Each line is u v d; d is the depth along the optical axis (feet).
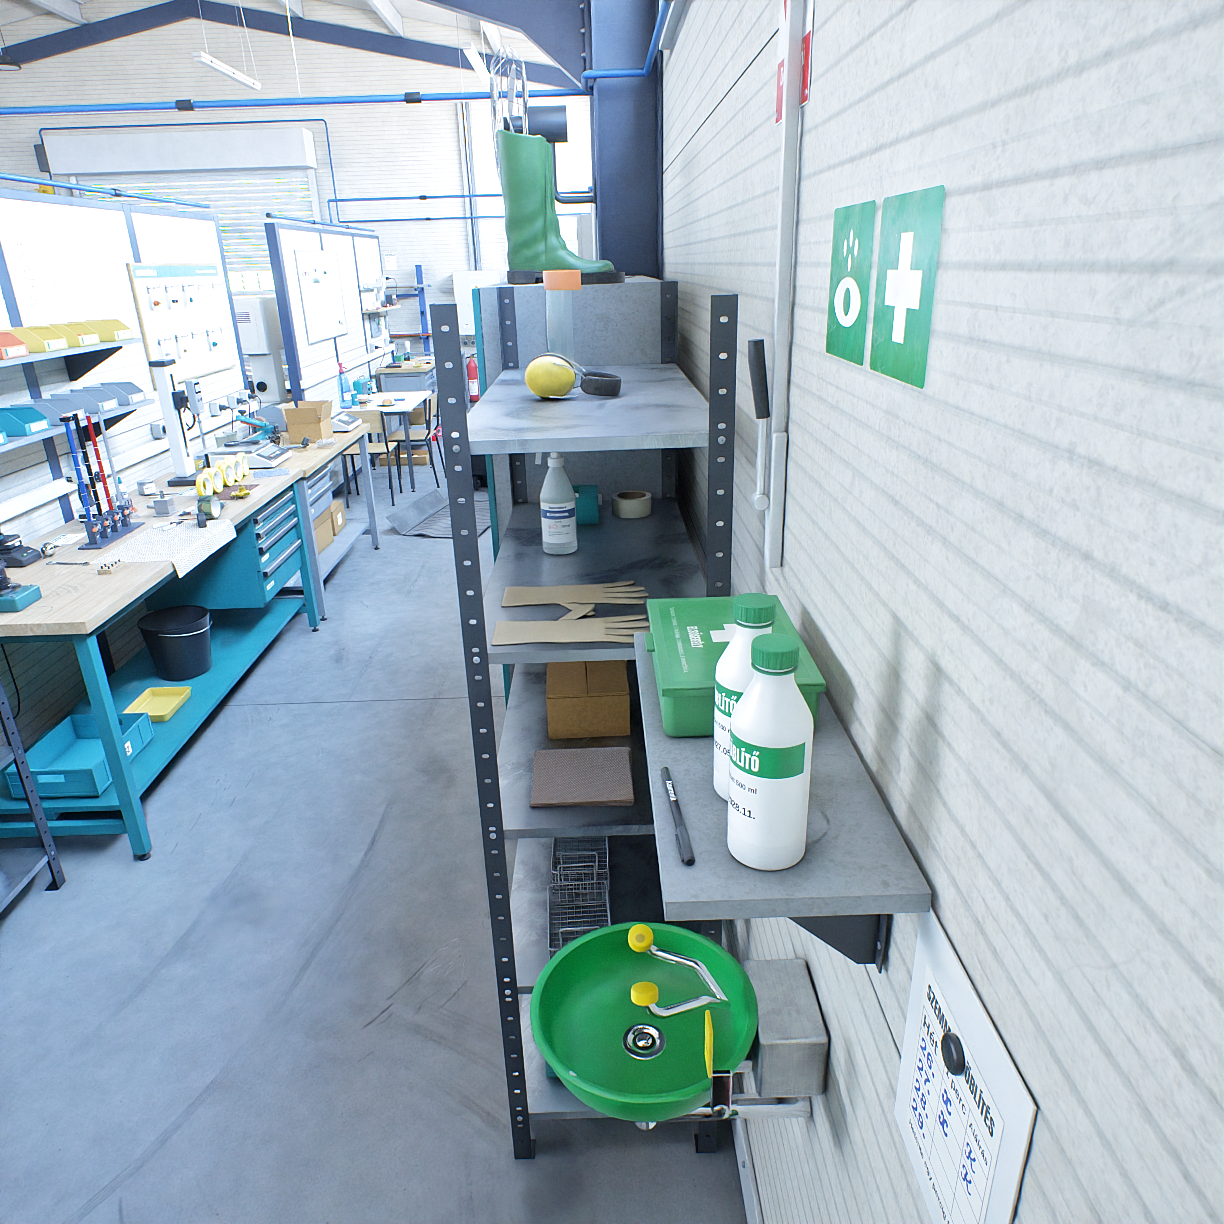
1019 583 1.834
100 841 10.105
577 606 5.415
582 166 36.727
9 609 8.808
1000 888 1.971
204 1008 7.754
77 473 10.600
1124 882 1.493
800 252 3.657
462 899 8.986
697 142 6.947
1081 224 1.558
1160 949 1.397
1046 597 1.724
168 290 15.613
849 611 3.103
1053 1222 1.775
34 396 11.882
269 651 15.038
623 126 10.352
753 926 5.474
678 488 9.612
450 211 37.305
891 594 2.649
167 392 13.554
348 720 12.642
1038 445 1.733
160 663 12.403
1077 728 1.627
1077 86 1.551
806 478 3.673
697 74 6.821
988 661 1.989
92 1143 6.575
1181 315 1.297
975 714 2.069
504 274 38.279
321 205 37.155
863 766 2.930
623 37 10.014
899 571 2.563
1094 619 1.558
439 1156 6.394
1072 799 1.652
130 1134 6.635
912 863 2.457
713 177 6.130
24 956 8.420
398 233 37.604
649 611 3.714
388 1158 6.392
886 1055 2.850
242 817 10.464
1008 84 1.809
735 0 4.998
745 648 2.578
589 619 5.211
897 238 2.469
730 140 5.352
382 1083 6.983
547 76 35.280
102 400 12.270
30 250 11.896
